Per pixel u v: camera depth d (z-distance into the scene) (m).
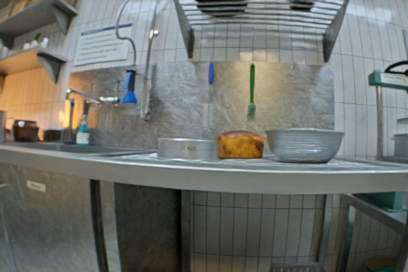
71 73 1.133
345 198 0.949
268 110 1.055
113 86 1.108
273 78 1.059
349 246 0.942
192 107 1.076
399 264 0.386
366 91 1.035
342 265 0.939
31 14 0.983
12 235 0.413
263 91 1.059
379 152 0.770
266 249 1.037
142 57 1.110
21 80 1.176
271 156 0.934
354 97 1.038
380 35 1.038
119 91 1.104
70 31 1.156
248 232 1.045
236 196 1.055
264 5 1.082
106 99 1.048
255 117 1.057
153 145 1.082
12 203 0.415
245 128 1.058
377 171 0.348
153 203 0.728
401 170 0.346
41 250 0.404
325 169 0.384
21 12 0.918
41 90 1.154
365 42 1.042
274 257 1.033
